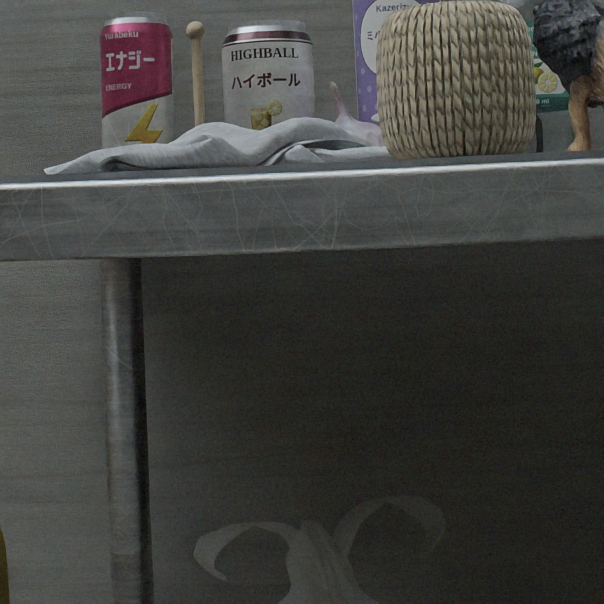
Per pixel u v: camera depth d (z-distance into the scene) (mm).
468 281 1065
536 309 1058
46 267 1094
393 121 661
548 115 1077
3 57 1119
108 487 1018
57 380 1082
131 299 1032
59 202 628
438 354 1060
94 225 626
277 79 990
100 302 1087
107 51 1009
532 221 610
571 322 1055
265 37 994
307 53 1008
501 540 1037
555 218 609
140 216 625
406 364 1061
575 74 749
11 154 1108
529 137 665
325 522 1050
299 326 1072
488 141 650
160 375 1076
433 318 1064
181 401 1072
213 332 1077
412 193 616
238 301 1078
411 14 661
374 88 988
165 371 1076
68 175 648
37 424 1078
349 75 1094
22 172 1106
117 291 1030
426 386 1058
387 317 1067
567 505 1037
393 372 1061
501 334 1058
